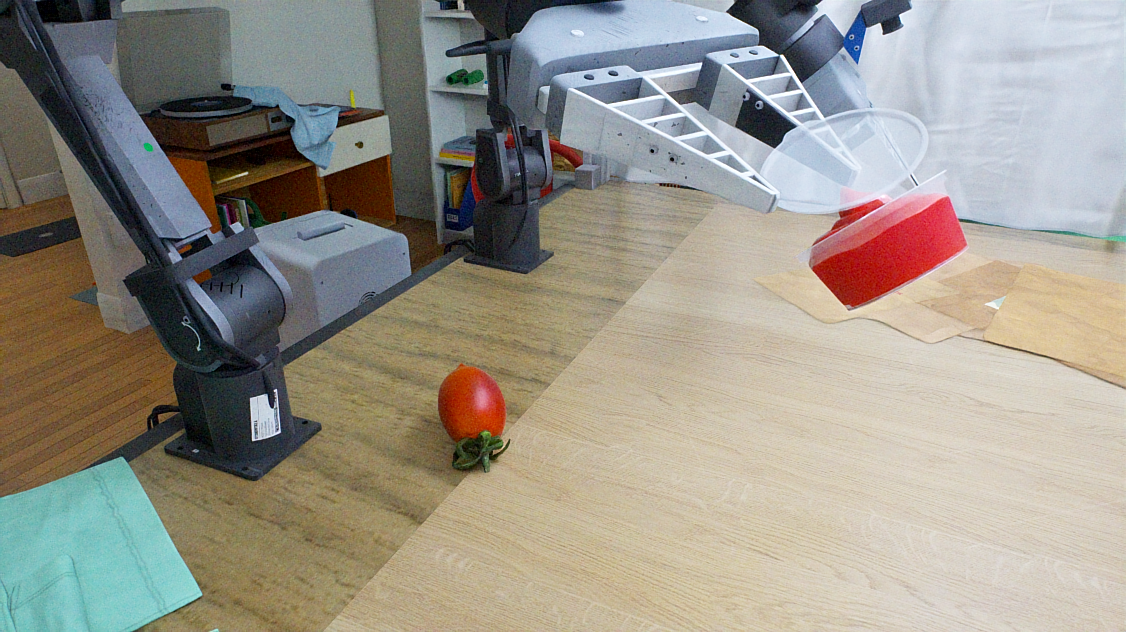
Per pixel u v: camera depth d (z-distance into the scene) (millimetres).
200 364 545
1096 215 1091
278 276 591
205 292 539
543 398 691
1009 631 451
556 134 304
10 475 2003
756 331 816
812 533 528
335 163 2978
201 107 2530
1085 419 660
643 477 585
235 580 489
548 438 633
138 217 490
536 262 990
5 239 3685
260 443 594
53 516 541
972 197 1160
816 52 607
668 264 996
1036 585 484
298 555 509
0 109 4016
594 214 1195
